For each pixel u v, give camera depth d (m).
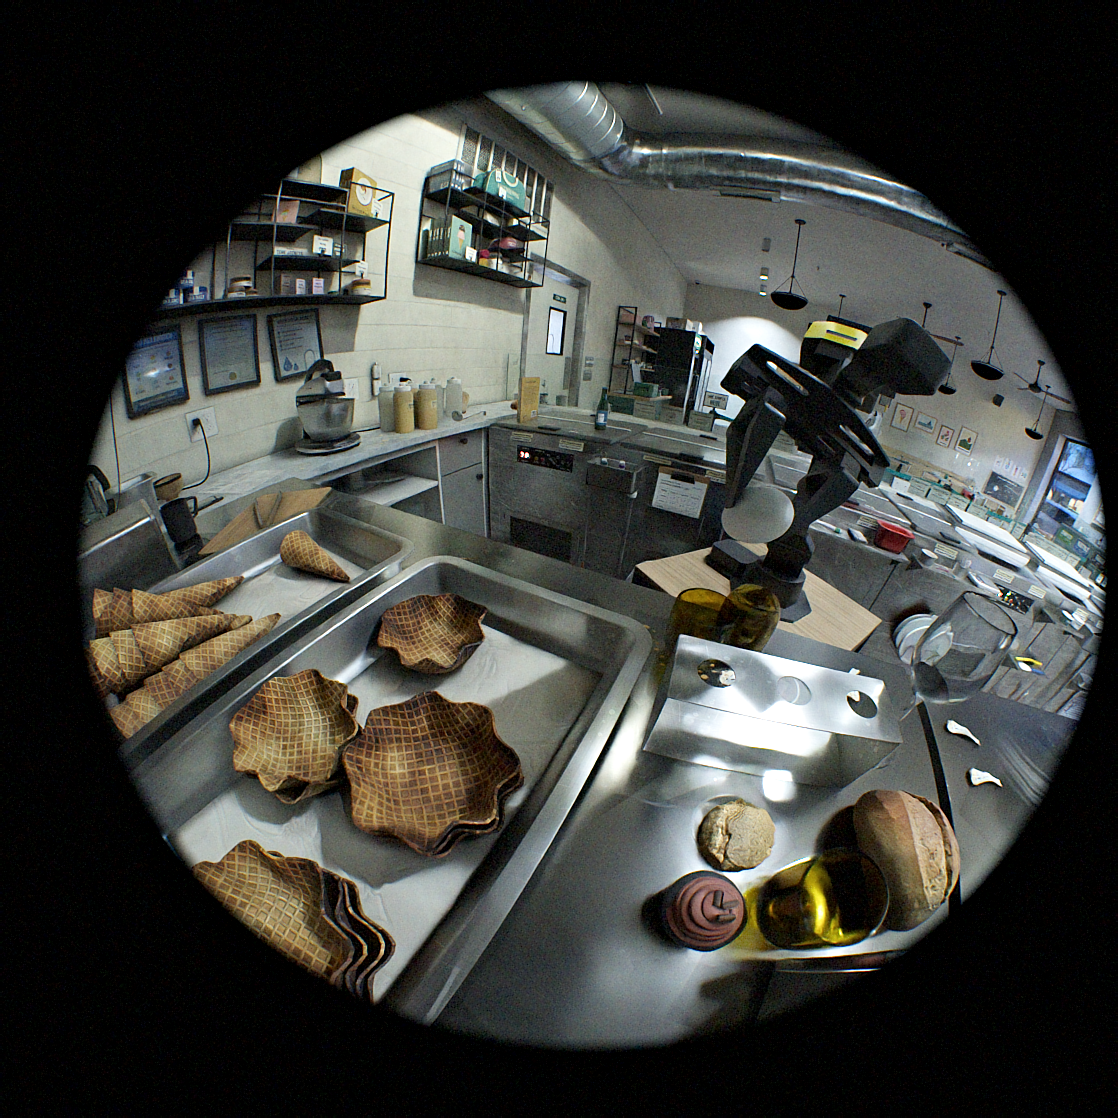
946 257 1.628
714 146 1.217
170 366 0.595
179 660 0.236
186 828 0.143
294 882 0.119
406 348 1.548
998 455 4.544
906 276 2.440
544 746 0.316
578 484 1.738
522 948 0.160
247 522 0.614
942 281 2.099
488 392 2.293
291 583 0.469
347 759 0.200
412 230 1.174
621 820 0.262
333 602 0.370
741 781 0.297
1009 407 3.975
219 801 0.183
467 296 1.727
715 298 5.754
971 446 4.806
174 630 0.243
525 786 0.278
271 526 0.501
